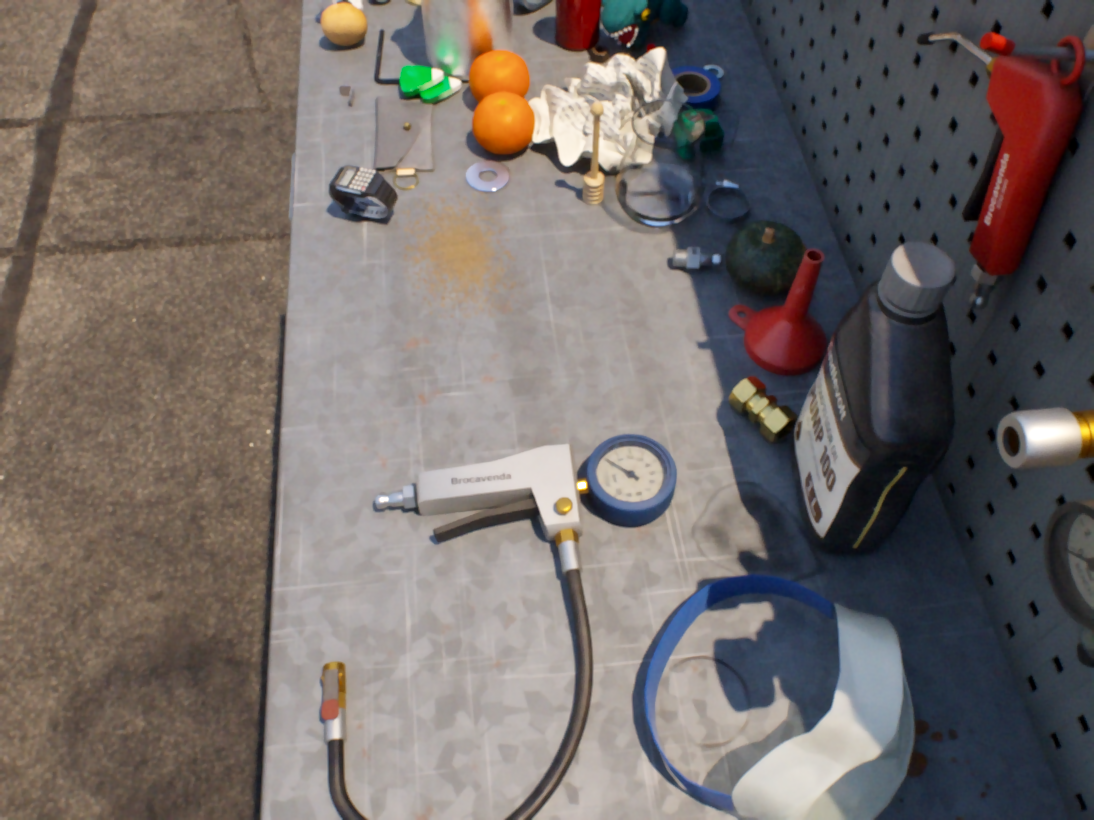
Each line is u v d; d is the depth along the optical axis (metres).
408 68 1.018
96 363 1.881
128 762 1.447
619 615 0.680
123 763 1.446
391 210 0.884
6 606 1.589
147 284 2.000
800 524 0.723
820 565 0.703
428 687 0.649
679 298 0.851
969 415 0.682
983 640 0.671
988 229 0.589
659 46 1.064
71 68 2.416
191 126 2.287
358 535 0.715
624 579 0.696
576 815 0.603
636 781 0.615
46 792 1.422
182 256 2.047
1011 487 0.639
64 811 1.407
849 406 0.608
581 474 0.746
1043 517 0.603
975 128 0.640
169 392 1.842
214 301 1.975
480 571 0.699
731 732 0.633
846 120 0.894
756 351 0.803
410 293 0.853
